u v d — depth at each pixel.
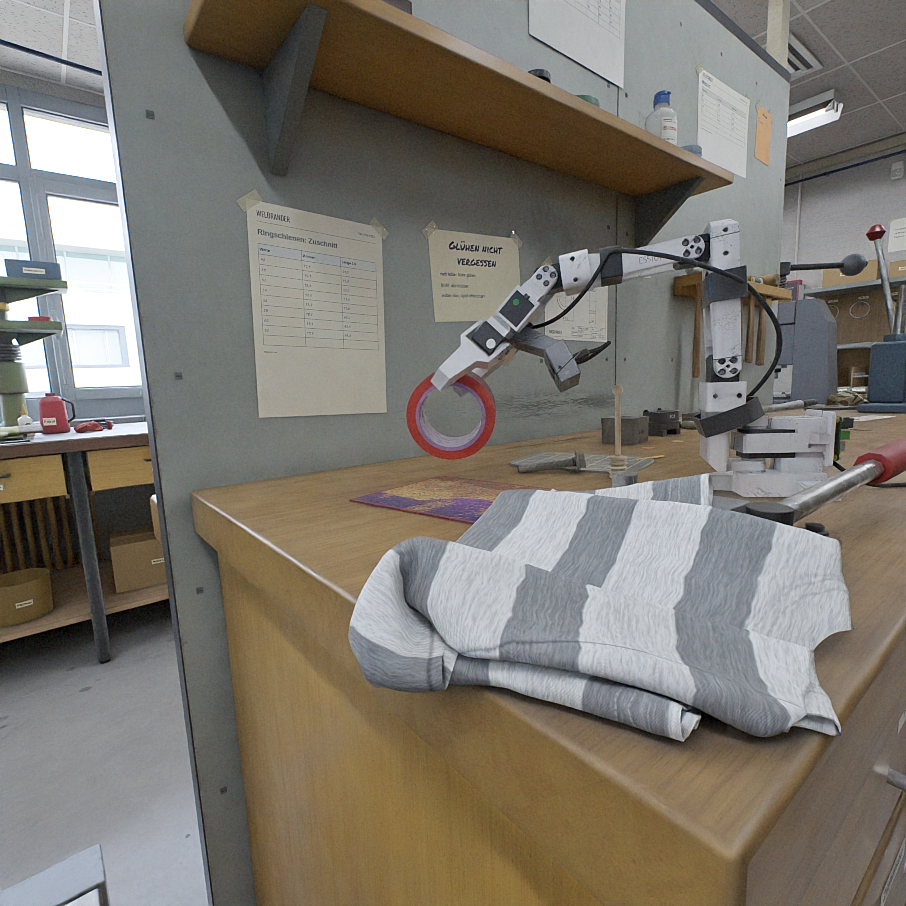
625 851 0.158
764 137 1.542
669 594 0.249
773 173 1.608
